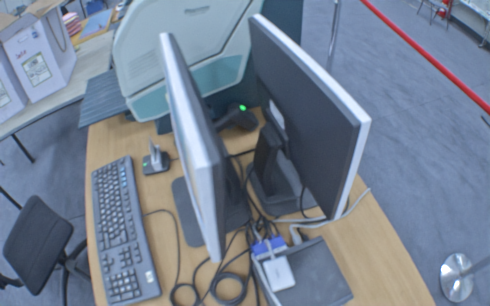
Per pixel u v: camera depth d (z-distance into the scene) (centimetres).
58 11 95.7
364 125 31.0
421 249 123.6
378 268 55.3
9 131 89.3
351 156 36.0
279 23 66.7
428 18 376.1
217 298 51.2
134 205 66.2
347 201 67.2
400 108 198.8
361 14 339.6
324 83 35.9
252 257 55.7
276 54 44.5
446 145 171.8
